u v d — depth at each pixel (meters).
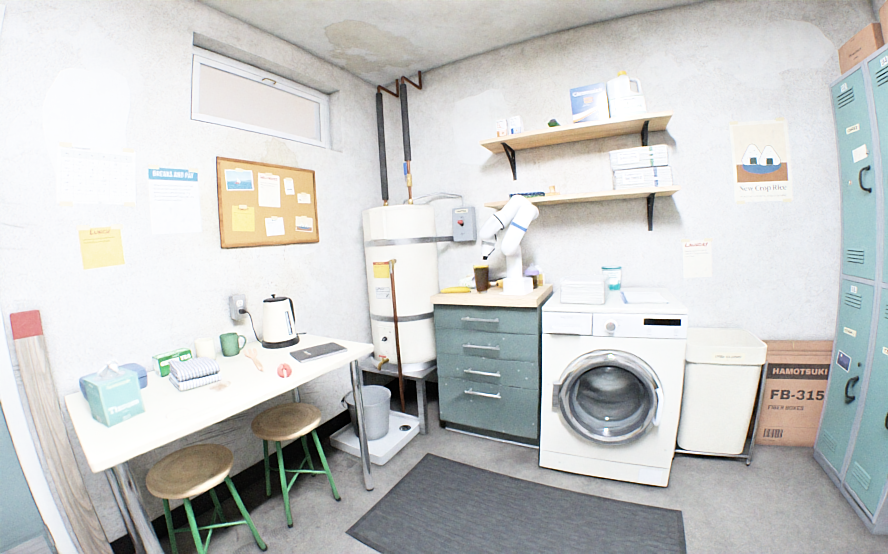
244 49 1.469
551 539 1.052
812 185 1.168
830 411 1.002
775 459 1.148
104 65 0.948
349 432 1.913
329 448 1.799
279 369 1.123
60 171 0.864
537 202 1.743
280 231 1.692
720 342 1.446
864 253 0.856
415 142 2.337
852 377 0.891
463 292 1.857
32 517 0.697
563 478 1.394
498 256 2.107
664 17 1.426
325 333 1.967
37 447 0.757
